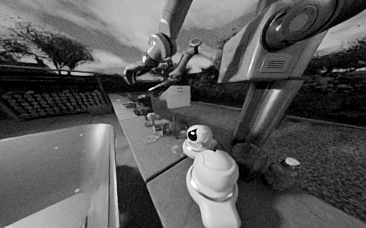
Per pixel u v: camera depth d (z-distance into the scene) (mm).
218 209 130
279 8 229
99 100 2555
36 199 299
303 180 553
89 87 2498
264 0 294
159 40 251
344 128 1232
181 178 209
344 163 673
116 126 1522
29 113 1835
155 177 224
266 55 281
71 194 327
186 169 232
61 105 2029
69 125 1575
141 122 547
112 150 286
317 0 157
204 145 242
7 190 291
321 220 142
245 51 316
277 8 229
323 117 1625
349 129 1202
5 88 1747
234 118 1651
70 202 306
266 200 167
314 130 1181
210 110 2228
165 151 298
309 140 963
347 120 1399
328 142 926
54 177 340
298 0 178
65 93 2079
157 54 287
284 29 212
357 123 1310
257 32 267
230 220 120
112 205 153
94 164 391
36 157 352
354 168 632
